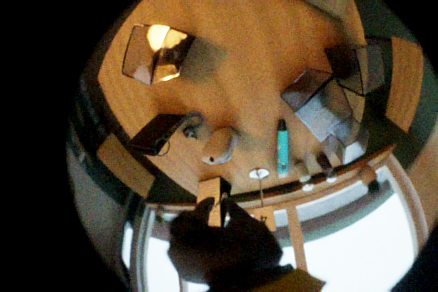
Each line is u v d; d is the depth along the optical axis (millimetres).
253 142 253
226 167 308
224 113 199
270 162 306
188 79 144
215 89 166
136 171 340
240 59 136
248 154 278
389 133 388
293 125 229
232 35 107
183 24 71
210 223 251
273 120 218
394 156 294
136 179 329
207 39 104
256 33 108
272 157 293
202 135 227
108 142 183
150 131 129
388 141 365
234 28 98
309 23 88
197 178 341
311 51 126
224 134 184
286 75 159
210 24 86
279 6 70
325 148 288
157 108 165
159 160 270
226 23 90
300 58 137
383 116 471
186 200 577
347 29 76
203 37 100
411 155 208
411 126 206
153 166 1376
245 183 375
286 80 165
